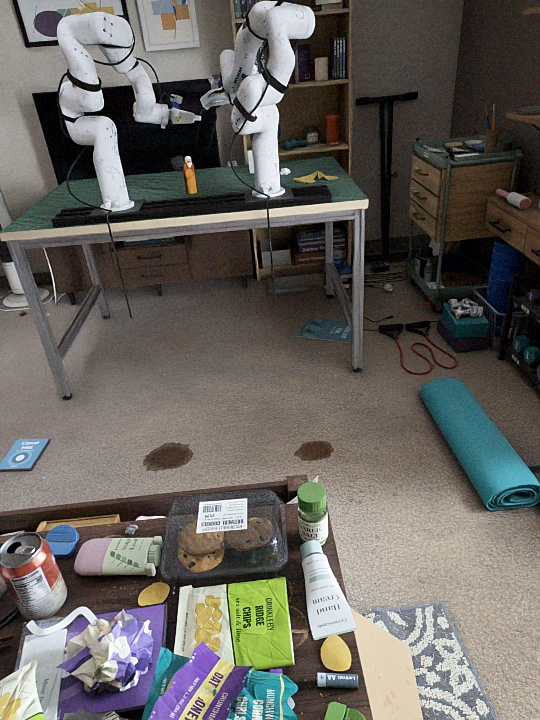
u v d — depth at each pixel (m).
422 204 2.681
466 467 1.740
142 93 2.025
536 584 1.419
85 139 1.870
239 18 2.712
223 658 0.671
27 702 0.581
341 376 2.347
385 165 3.371
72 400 2.358
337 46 2.801
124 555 0.804
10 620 0.758
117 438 2.096
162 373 2.494
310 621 0.715
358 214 1.996
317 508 0.776
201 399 2.282
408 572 1.476
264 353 2.578
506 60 2.557
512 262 2.332
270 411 2.167
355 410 2.126
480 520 1.610
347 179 2.251
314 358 2.499
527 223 2.068
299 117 3.173
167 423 2.154
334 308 2.943
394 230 3.593
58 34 1.712
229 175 2.517
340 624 0.709
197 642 0.693
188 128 2.993
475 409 1.930
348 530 1.615
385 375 2.326
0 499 1.858
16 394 2.440
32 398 2.399
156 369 2.530
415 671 1.246
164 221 1.962
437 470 1.803
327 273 2.983
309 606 0.729
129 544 0.821
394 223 3.568
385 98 3.071
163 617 0.728
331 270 2.849
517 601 1.382
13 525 1.175
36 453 2.036
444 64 3.105
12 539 0.733
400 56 3.069
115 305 3.223
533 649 1.277
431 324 2.692
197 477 1.867
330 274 2.826
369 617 1.337
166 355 2.640
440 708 1.178
